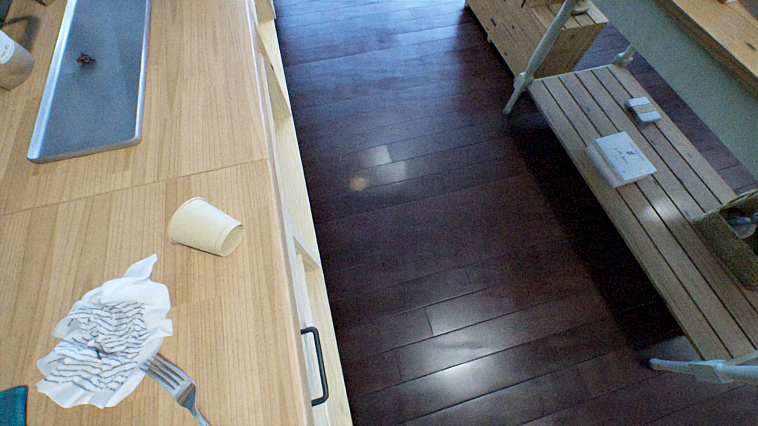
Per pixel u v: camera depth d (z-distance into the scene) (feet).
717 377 3.048
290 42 6.329
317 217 4.637
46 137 1.625
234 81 1.837
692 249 3.728
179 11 2.114
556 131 4.486
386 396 3.648
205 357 1.197
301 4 6.883
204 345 1.215
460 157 5.157
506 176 5.009
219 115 1.722
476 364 3.812
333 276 4.255
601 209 4.777
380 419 3.549
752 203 3.784
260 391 1.151
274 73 4.165
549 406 3.632
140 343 1.177
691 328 3.334
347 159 5.101
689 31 2.536
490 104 5.688
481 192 4.872
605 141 4.092
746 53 2.323
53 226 1.420
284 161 4.608
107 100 1.743
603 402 3.659
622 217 3.899
